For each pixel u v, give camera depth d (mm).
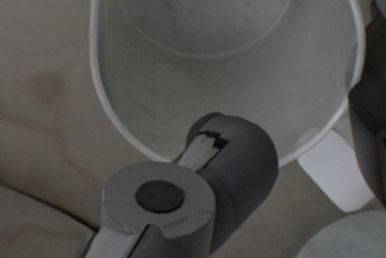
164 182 181
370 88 293
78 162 398
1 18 376
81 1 375
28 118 390
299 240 415
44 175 399
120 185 180
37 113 390
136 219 174
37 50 381
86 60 384
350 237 395
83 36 380
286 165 403
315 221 412
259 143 195
